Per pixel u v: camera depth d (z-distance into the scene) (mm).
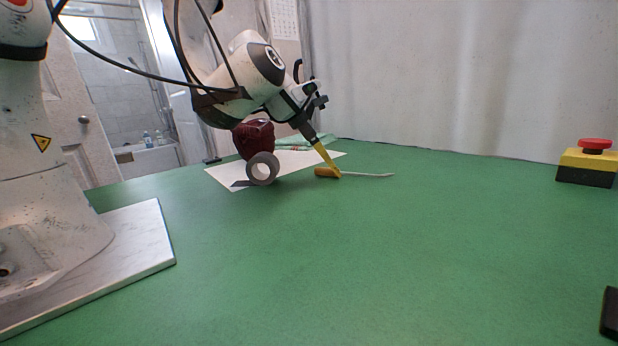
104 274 304
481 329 201
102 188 709
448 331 203
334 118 1063
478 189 448
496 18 538
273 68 380
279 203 481
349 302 241
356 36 849
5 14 230
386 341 200
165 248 346
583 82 460
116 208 546
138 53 3083
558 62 480
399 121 808
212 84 389
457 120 667
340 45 936
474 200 410
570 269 251
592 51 441
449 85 661
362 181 546
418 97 743
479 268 265
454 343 193
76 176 879
